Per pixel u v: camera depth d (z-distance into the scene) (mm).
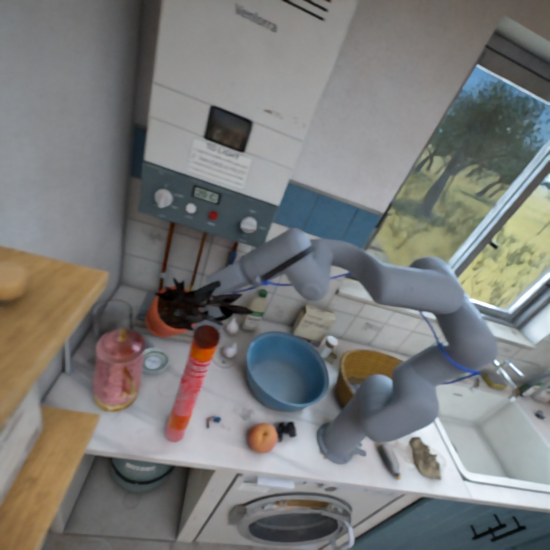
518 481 1072
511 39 849
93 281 341
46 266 334
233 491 992
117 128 756
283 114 658
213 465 775
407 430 673
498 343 1435
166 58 596
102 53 590
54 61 462
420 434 1096
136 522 1268
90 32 533
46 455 463
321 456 895
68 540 1182
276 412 961
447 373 660
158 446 763
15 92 404
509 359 1508
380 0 719
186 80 617
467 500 963
